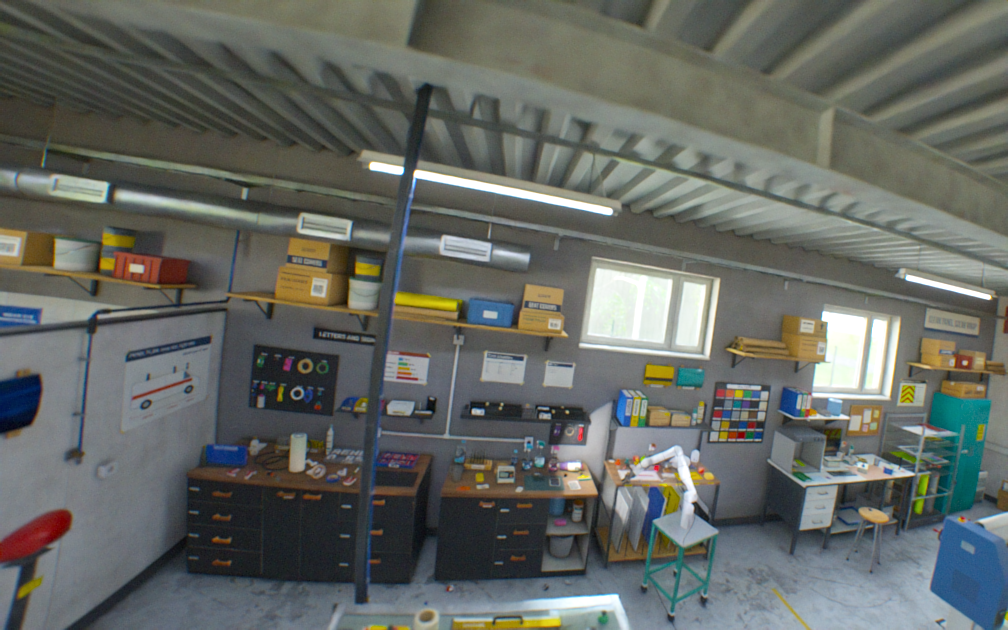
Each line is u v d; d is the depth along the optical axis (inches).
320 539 105.06
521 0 44.64
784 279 187.20
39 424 62.36
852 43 44.08
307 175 125.79
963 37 38.70
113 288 105.89
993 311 244.26
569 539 137.62
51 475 64.98
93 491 73.23
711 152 58.30
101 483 75.00
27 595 56.09
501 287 147.28
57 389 64.83
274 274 123.04
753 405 182.30
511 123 85.35
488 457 146.31
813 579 144.09
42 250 92.34
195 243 114.50
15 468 59.70
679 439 171.14
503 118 83.05
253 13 37.11
